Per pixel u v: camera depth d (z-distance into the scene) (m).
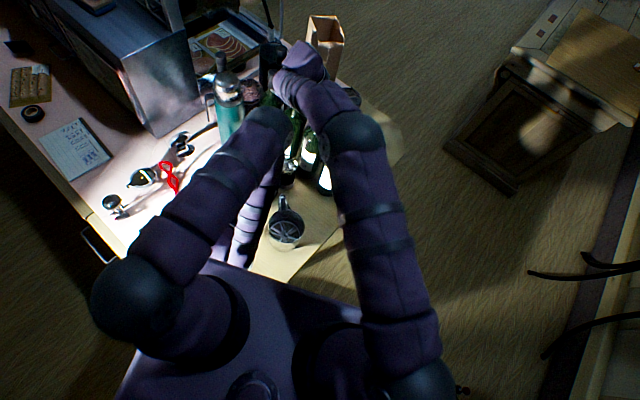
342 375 0.444
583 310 1.675
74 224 1.580
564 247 1.947
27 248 1.494
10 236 1.507
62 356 1.320
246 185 0.495
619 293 1.535
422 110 2.311
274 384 0.530
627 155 2.399
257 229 0.708
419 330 0.368
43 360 1.303
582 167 2.296
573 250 1.947
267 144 0.531
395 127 1.223
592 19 1.714
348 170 0.423
